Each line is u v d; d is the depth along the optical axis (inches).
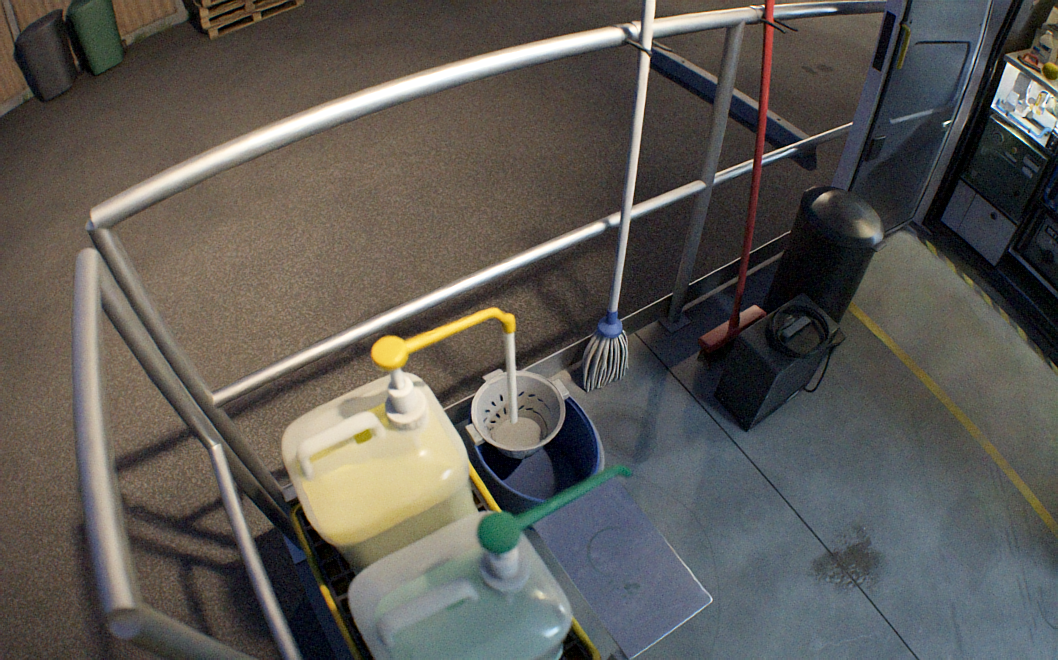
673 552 38.95
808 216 62.98
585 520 40.78
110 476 17.56
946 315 77.79
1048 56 64.95
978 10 55.88
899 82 58.34
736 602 52.95
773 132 147.77
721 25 44.56
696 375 71.49
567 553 39.16
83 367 20.08
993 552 52.39
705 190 60.23
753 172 56.93
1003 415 65.20
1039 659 41.55
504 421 60.42
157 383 32.97
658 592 37.07
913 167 77.11
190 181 29.93
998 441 62.55
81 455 17.39
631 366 72.50
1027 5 60.41
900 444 63.72
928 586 51.24
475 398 56.16
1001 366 70.90
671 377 71.36
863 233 60.42
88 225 27.76
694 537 57.96
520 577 28.77
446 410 63.78
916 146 72.05
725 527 58.50
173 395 34.27
